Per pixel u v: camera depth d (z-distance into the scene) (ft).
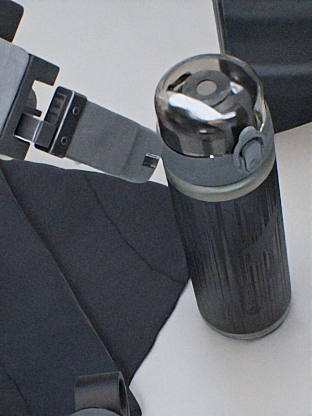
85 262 3.030
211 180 2.302
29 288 2.985
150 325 2.896
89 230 3.069
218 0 2.716
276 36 2.852
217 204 2.367
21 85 1.788
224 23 2.781
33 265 3.004
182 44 3.397
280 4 2.767
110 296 2.962
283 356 2.797
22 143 1.829
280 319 2.809
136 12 3.499
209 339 2.856
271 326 2.801
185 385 2.800
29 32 3.531
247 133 2.207
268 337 2.831
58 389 2.831
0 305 2.987
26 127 1.811
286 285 2.748
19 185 3.177
